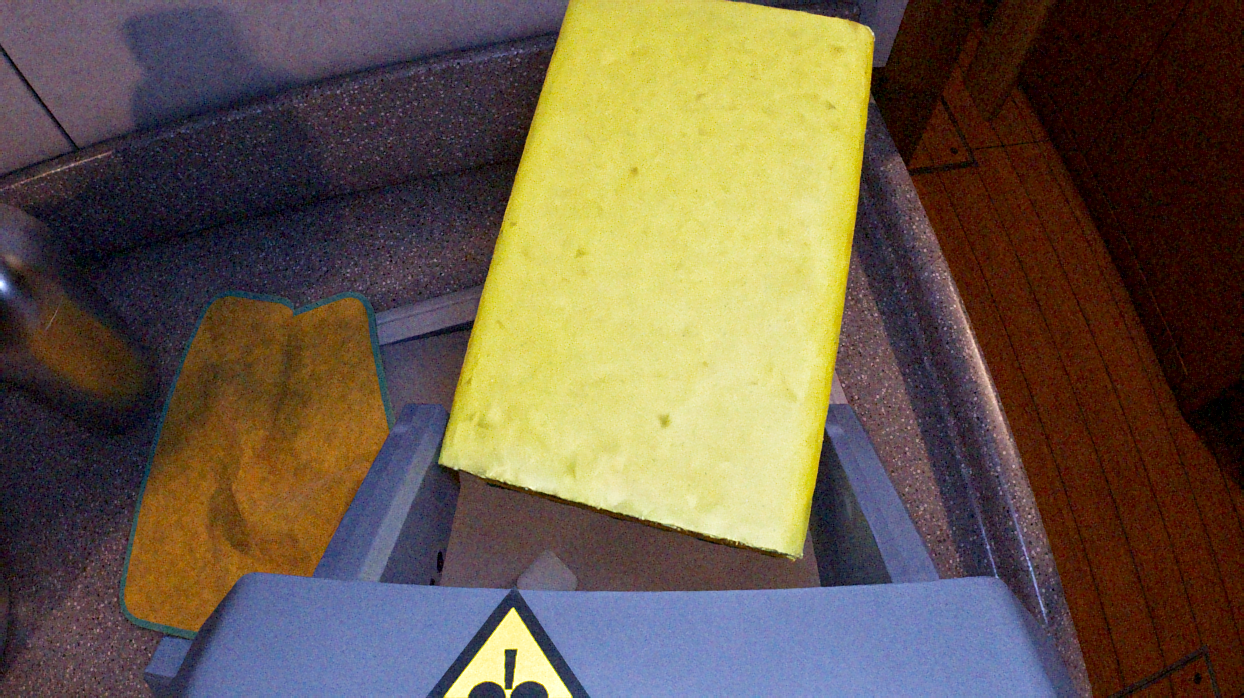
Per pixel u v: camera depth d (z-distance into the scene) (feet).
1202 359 4.375
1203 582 4.113
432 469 0.416
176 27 1.231
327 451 1.429
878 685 0.217
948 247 5.227
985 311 5.001
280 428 1.447
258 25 1.288
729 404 0.401
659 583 1.323
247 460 1.348
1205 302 4.280
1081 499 4.403
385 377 1.490
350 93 1.436
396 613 0.246
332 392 1.480
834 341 0.410
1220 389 4.215
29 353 1.084
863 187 1.702
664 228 0.433
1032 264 5.173
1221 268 4.083
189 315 1.571
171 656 0.268
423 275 1.609
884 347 1.533
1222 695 3.777
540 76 1.522
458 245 1.641
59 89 1.249
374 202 1.695
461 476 1.408
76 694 1.206
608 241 0.436
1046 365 4.819
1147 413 4.651
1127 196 4.925
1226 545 4.210
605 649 0.235
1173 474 4.450
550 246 0.441
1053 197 5.448
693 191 0.437
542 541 1.356
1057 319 4.975
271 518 1.299
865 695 0.214
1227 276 4.038
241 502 1.308
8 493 1.379
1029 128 5.758
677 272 0.425
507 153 1.707
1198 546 4.222
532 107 1.596
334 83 1.422
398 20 1.372
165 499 1.380
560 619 0.245
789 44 0.454
